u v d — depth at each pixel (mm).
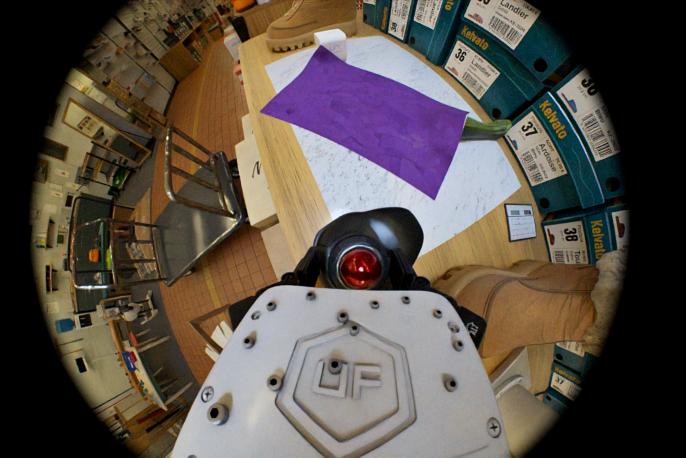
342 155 183
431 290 79
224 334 958
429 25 131
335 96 199
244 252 1027
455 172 163
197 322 637
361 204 172
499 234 144
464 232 153
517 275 101
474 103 175
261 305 58
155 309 1085
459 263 149
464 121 127
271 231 381
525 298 64
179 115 1533
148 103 1188
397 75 197
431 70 194
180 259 773
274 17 719
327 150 186
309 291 66
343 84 202
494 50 78
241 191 1102
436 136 158
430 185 163
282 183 188
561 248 90
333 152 185
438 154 159
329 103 198
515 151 145
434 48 165
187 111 1499
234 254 1035
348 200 174
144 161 1538
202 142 1282
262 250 1013
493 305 76
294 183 186
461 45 120
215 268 1041
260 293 87
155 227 854
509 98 110
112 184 1294
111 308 1107
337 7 154
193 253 762
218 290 1013
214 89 1476
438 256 154
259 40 293
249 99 227
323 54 190
